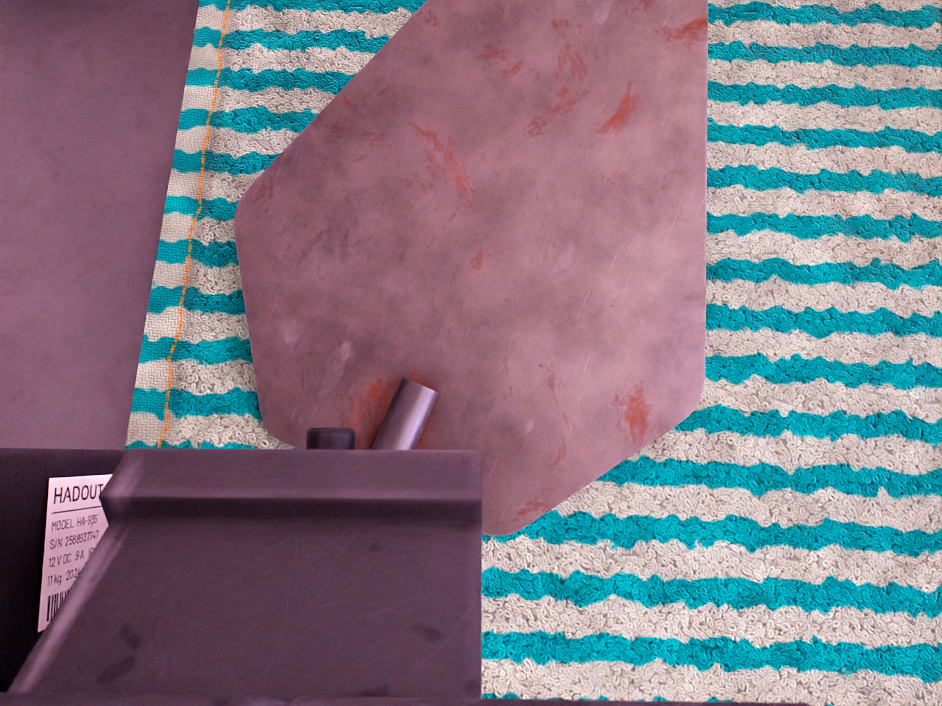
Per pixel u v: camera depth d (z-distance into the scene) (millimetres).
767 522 164
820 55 197
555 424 161
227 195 187
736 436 170
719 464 168
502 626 159
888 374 173
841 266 181
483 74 163
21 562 61
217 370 175
